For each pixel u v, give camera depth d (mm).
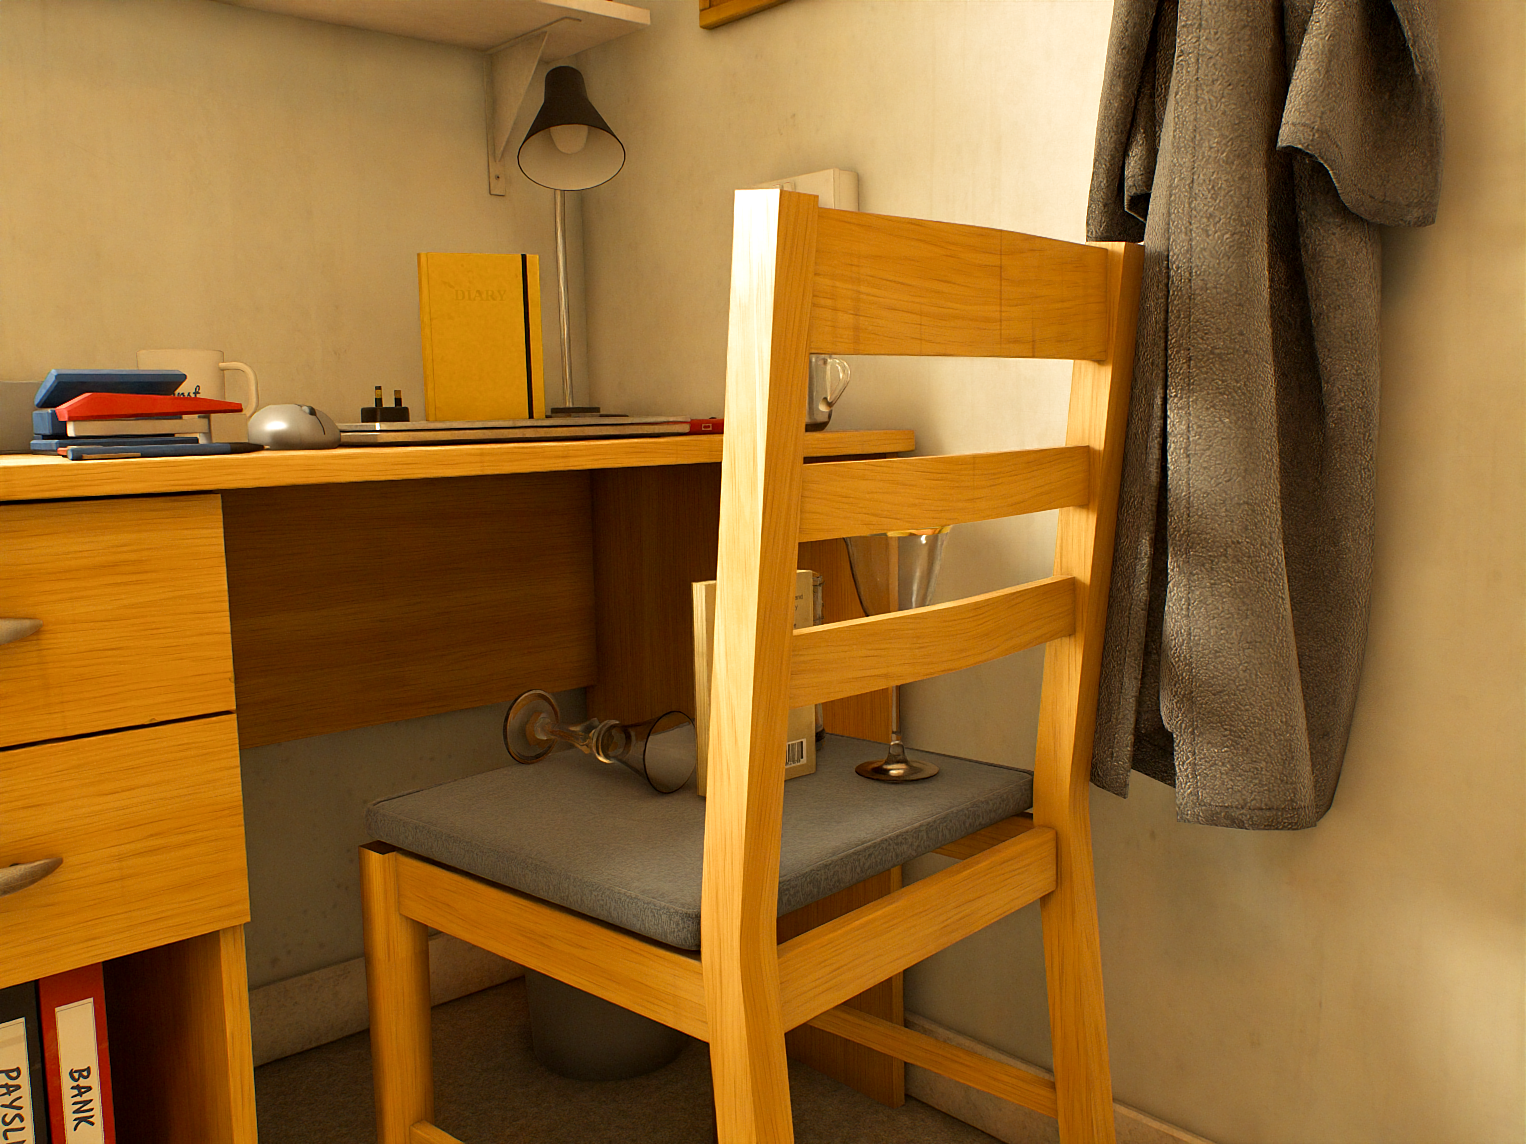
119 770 921
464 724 1777
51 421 1086
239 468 939
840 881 912
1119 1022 1302
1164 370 993
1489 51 978
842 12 1442
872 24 1412
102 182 1440
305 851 1646
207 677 955
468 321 1527
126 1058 1214
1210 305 955
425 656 1663
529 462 1091
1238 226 945
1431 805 1060
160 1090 1145
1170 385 972
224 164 1521
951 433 1386
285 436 1084
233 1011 1007
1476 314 1001
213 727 961
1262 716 964
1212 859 1209
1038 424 1303
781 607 765
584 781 1092
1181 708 993
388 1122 1083
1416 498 1045
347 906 1688
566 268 1728
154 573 926
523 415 1561
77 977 948
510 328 1545
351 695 1603
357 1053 1645
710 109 1616
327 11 1541
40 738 887
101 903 921
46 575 882
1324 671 1062
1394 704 1074
